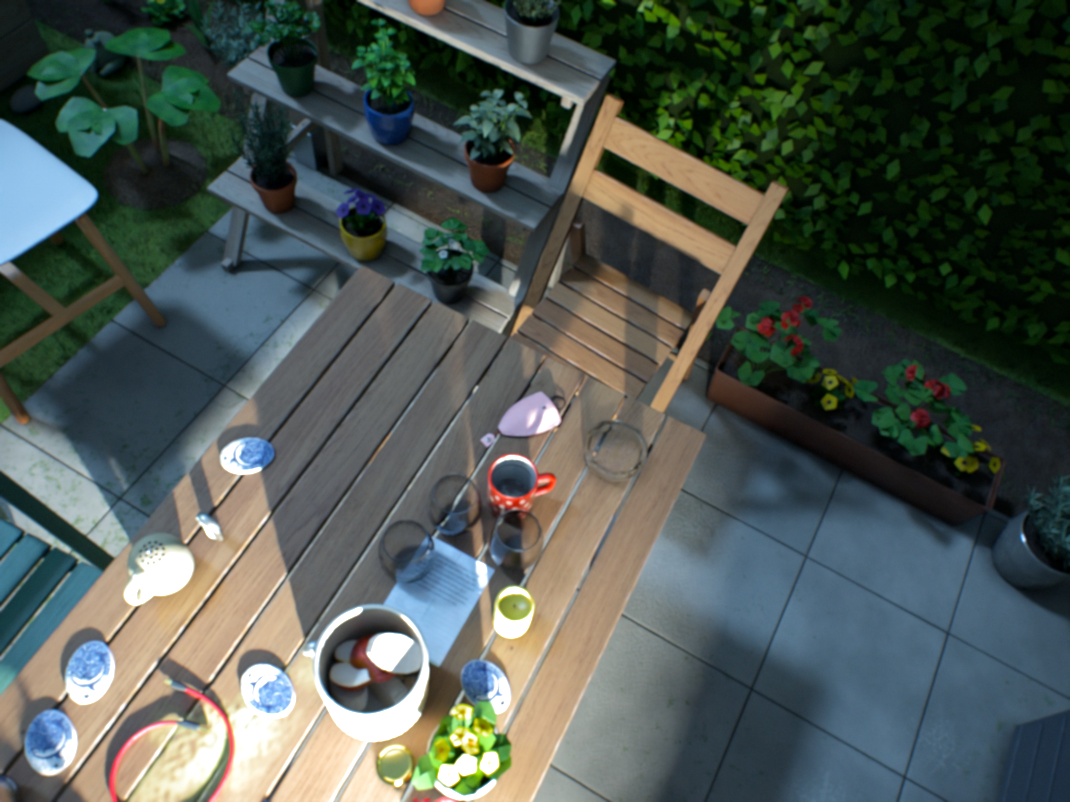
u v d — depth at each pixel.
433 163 2.079
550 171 2.886
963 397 2.592
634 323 2.041
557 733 1.280
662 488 1.502
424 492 1.451
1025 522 2.224
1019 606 2.271
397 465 1.471
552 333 1.999
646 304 2.072
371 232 2.177
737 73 2.353
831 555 2.288
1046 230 2.249
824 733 2.052
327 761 1.228
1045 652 2.214
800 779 1.994
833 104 2.275
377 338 1.596
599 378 1.950
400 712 1.136
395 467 1.469
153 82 2.900
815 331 2.660
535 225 2.014
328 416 1.504
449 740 1.151
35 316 2.398
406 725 1.232
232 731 1.230
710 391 2.450
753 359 2.233
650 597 2.175
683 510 2.307
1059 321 2.474
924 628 2.212
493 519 1.440
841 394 2.380
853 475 2.417
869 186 2.454
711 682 2.085
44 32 2.964
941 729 2.086
